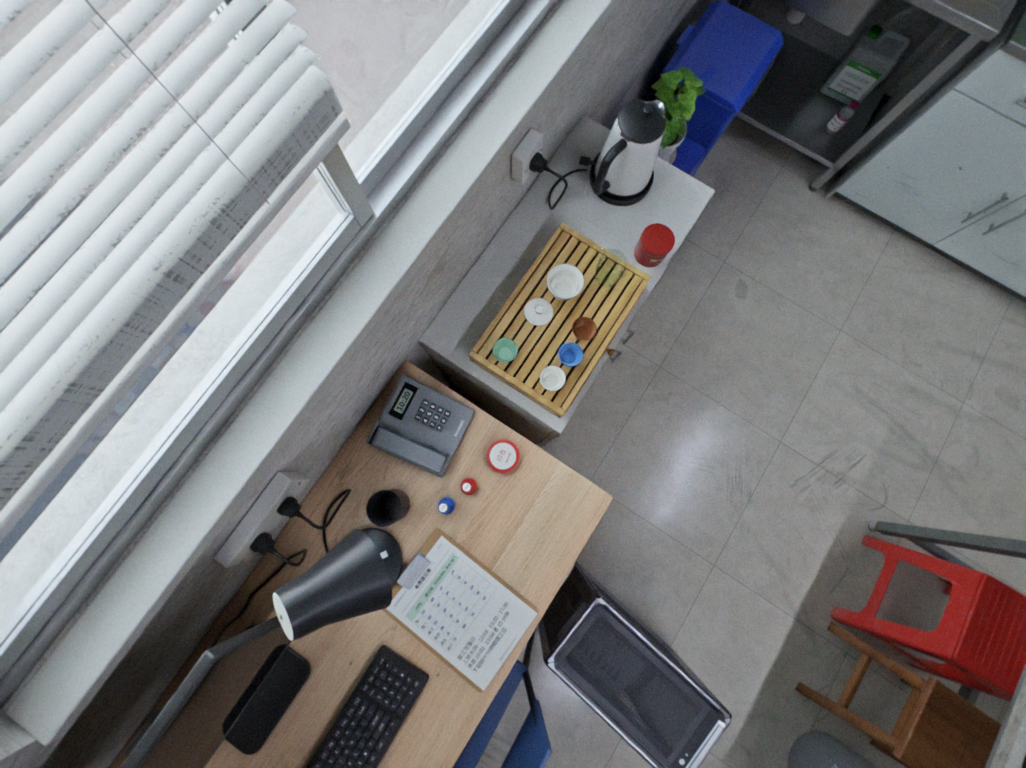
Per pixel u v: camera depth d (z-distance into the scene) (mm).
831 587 1810
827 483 1887
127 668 829
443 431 1123
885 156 1808
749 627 1777
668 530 1841
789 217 2117
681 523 1847
